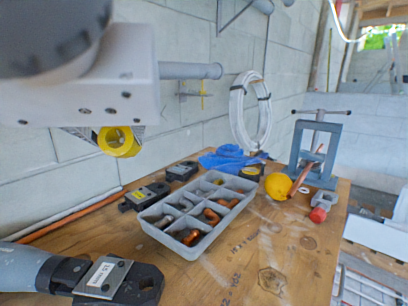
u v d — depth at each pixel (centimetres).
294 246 42.7
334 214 52.4
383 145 213.5
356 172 234.6
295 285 34.9
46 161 48.1
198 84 85.8
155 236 43.5
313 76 242.1
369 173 227.5
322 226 48.3
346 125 227.6
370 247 138.6
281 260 39.5
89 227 48.2
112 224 49.1
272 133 178.7
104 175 60.7
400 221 144.5
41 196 48.9
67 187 53.1
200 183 62.4
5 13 6.0
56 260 32.5
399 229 127.1
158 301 29.8
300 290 34.1
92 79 12.3
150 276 31.7
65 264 32.8
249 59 116.8
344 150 235.4
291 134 235.3
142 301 28.0
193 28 76.8
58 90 12.8
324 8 218.8
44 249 42.2
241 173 65.6
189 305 31.9
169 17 67.1
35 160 46.4
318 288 34.4
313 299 32.7
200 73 67.0
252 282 35.4
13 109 14.5
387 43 388.8
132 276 31.6
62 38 7.8
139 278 31.3
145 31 13.8
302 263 38.9
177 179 68.3
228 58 99.6
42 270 31.2
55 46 7.9
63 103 14.2
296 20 166.3
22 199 46.0
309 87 247.7
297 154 69.0
